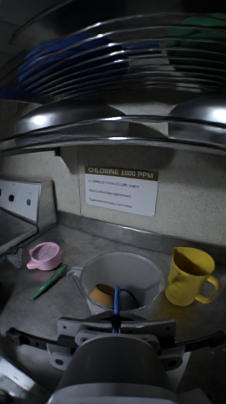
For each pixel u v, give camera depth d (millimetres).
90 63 259
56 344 77
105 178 598
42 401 184
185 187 487
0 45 372
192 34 124
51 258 457
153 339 72
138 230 598
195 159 443
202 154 428
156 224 575
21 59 559
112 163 569
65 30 254
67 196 716
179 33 141
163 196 530
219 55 148
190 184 476
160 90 407
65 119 267
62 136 285
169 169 491
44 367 174
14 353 182
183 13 80
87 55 226
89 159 603
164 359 61
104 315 139
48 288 399
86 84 391
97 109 278
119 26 257
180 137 241
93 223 680
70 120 269
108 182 598
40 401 181
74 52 212
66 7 141
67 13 169
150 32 277
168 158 480
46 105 283
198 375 149
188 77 281
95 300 276
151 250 601
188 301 336
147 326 91
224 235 472
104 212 656
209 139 189
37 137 286
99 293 279
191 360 192
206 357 188
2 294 336
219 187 436
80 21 219
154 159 501
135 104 458
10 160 845
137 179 546
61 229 737
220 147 155
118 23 241
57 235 684
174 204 522
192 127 203
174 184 500
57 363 59
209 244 493
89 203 669
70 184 685
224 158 400
